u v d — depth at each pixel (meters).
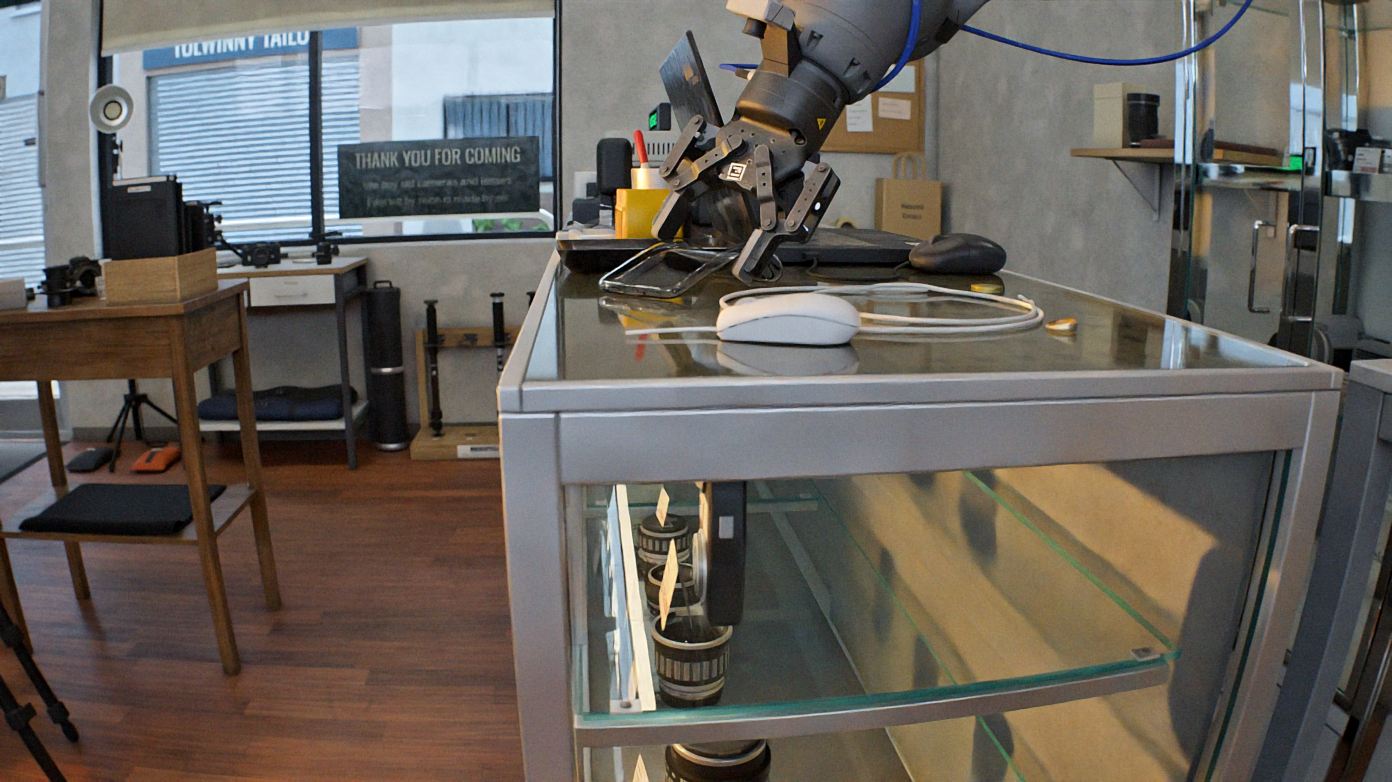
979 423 0.404
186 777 1.394
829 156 3.425
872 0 0.643
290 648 1.889
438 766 1.510
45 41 3.049
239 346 1.903
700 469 0.396
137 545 2.384
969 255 0.814
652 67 3.290
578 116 3.308
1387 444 0.563
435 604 2.143
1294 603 0.452
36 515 1.748
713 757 0.615
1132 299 2.148
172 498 1.891
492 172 3.435
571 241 0.904
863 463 0.403
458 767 1.511
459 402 3.511
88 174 3.149
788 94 0.661
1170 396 0.412
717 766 0.613
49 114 3.070
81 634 1.845
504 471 0.388
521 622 0.405
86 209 3.180
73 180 3.147
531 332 0.508
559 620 0.407
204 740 1.512
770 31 0.641
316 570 2.301
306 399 3.273
